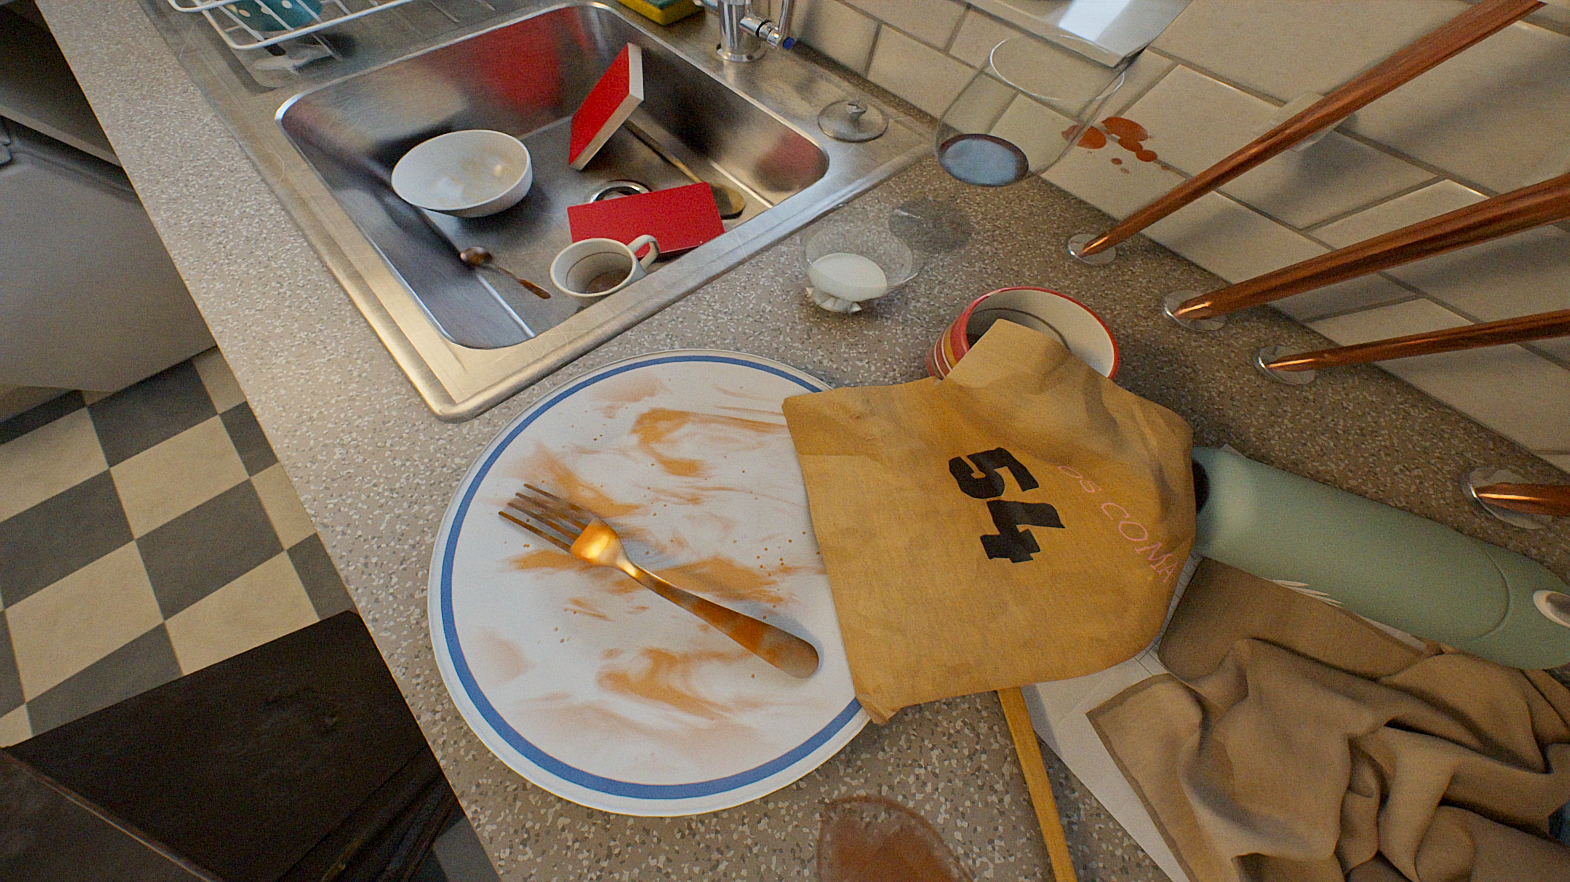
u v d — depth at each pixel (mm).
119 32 547
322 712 665
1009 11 339
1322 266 279
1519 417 312
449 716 252
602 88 613
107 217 855
